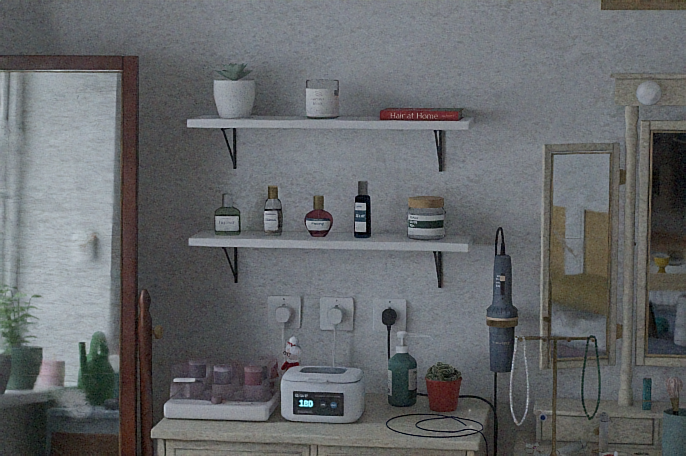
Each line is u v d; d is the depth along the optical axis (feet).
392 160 12.824
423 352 12.985
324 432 11.795
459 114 12.404
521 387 12.900
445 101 12.701
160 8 12.952
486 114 12.665
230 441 11.820
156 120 13.075
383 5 12.679
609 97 12.505
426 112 12.258
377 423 12.051
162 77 13.022
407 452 11.674
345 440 11.678
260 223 13.053
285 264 13.065
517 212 12.726
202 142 13.041
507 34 12.561
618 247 12.641
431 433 11.763
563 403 12.589
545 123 12.605
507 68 12.595
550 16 12.494
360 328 13.039
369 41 12.731
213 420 12.148
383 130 12.805
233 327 13.199
